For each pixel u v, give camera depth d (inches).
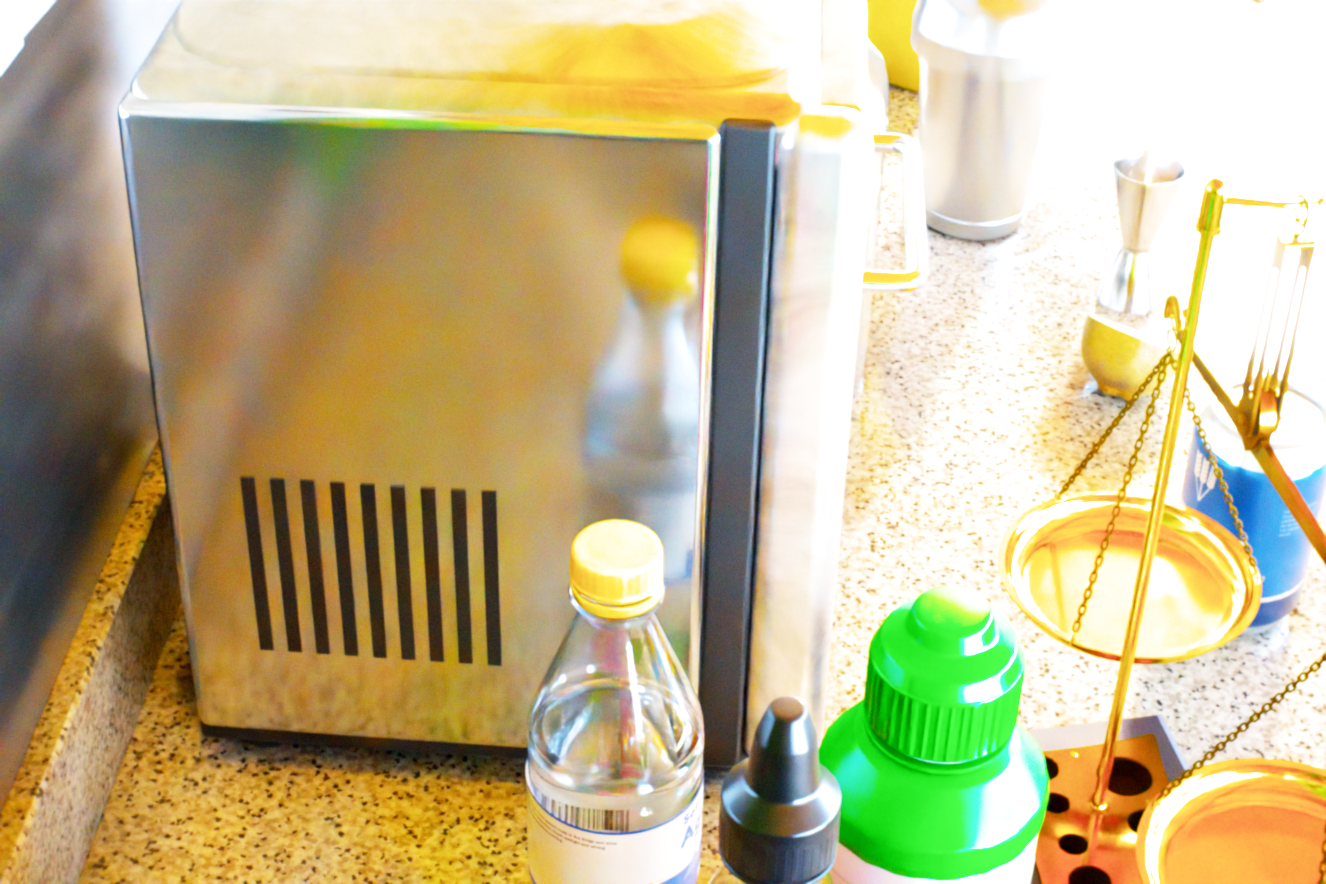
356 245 31.25
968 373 47.95
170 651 39.88
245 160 30.56
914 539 43.11
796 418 32.49
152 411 39.97
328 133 30.23
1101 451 45.67
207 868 35.51
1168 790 31.84
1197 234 53.20
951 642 25.68
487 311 31.76
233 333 32.27
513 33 30.97
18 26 29.71
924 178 52.44
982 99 50.00
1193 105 58.95
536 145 30.13
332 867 35.63
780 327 31.64
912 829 26.39
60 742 33.96
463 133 30.10
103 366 36.75
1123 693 33.75
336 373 32.57
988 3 48.84
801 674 35.40
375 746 37.13
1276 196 54.90
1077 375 47.99
